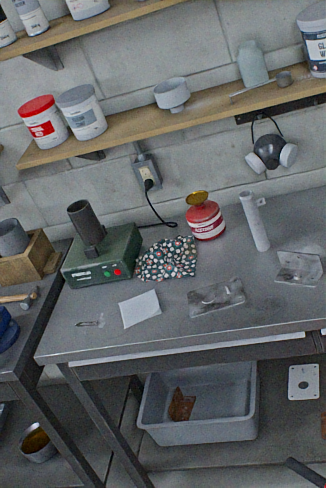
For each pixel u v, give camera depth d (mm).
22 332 1897
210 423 2073
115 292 1893
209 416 2282
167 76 1814
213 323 1629
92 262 1904
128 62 1805
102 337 1743
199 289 1756
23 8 1620
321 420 2103
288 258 1667
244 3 1652
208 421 2079
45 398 2671
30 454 2352
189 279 1816
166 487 2349
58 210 2195
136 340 1683
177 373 2408
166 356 1734
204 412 2305
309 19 1515
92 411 1954
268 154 1841
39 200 2181
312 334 1618
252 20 1676
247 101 1642
